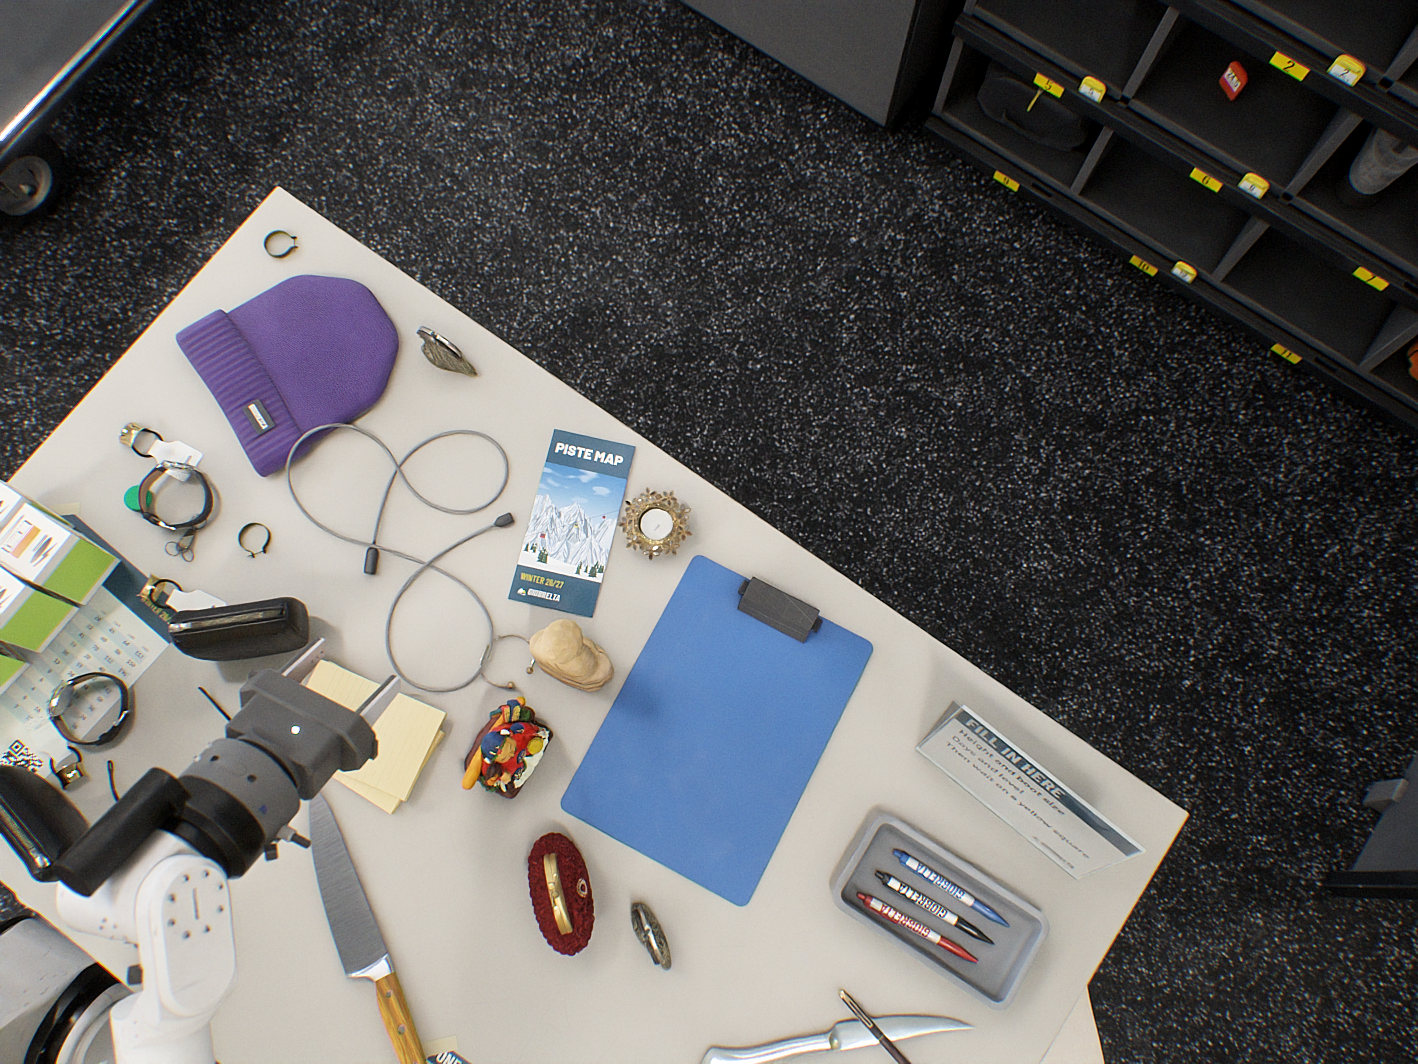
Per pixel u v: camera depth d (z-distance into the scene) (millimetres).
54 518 1376
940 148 2398
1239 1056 1970
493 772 1263
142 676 1375
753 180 2377
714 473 2220
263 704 1017
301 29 2458
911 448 2235
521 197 2363
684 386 2264
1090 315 2307
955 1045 1280
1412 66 1647
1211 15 1703
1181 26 1954
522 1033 1280
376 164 2380
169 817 927
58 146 2268
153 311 2295
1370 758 2095
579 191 2368
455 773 1349
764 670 1379
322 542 1417
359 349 1461
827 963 1301
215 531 1419
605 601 1401
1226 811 2070
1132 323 2304
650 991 1292
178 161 2378
